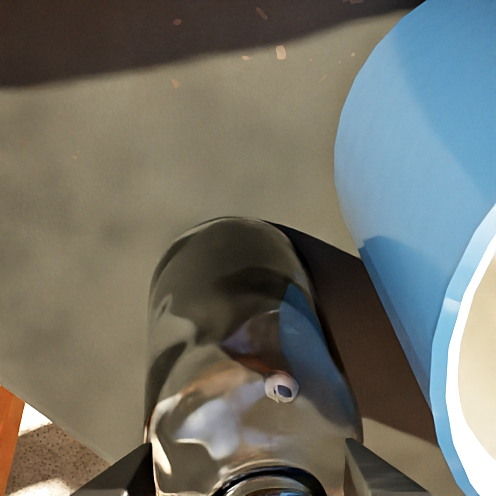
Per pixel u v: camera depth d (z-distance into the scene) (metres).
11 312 0.214
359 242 0.180
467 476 0.130
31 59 0.190
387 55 0.182
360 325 0.227
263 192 0.209
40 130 0.197
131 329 0.219
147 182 0.204
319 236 0.215
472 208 0.121
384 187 0.156
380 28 0.197
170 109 0.198
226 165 0.205
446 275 0.122
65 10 0.187
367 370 0.233
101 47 0.191
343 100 0.202
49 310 0.215
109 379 0.224
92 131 0.198
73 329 0.217
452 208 0.127
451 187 0.129
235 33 0.193
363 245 0.174
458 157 0.132
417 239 0.136
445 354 0.121
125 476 0.139
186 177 0.205
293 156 0.206
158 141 0.201
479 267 0.117
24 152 0.198
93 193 0.204
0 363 0.219
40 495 0.941
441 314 0.120
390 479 0.136
